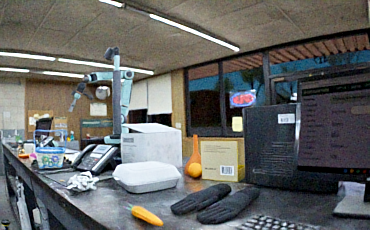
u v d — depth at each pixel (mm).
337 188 615
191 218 573
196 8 2712
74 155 1868
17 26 2594
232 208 584
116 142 1334
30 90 5686
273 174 786
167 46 4104
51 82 6159
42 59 4211
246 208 618
